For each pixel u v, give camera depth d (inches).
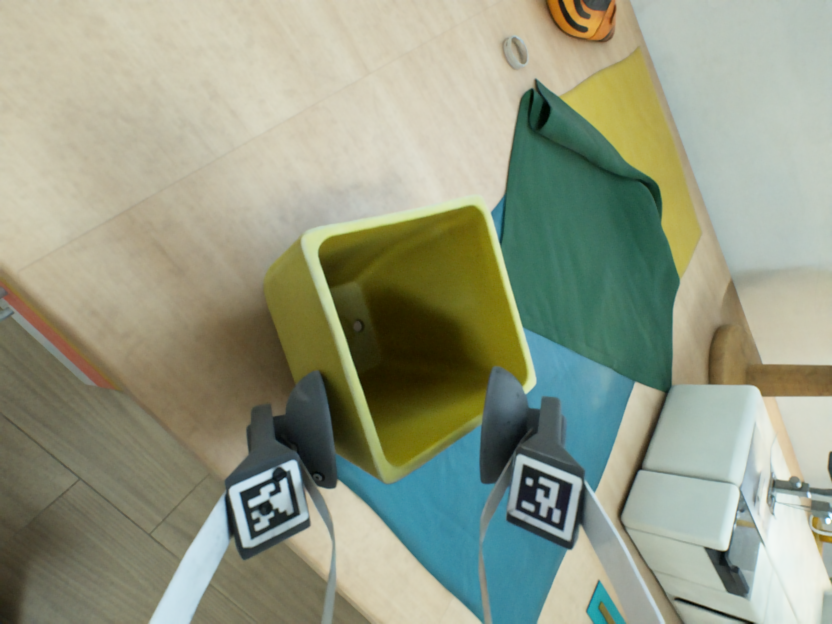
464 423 6.91
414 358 9.70
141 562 31.62
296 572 38.52
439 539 10.83
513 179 13.87
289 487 4.92
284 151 9.23
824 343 26.33
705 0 19.74
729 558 14.13
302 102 9.59
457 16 13.02
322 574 9.29
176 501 33.33
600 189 17.26
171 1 8.09
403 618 10.02
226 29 8.69
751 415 16.25
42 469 28.73
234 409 8.16
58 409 29.51
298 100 9.53
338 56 10.28
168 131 7.87
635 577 3.63
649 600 3.39
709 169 23.91
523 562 12.65
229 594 35.03
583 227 16.22
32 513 28.23
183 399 7.65
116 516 30.96
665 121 22.12
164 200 7.74
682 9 20.37
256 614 36.15
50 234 6.71
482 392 8.01
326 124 9.92
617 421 16.60
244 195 8.62
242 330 8.37
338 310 9.47
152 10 7.88
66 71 7.01
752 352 24.86
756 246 25.04
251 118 8.85
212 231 8.19
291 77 9.48
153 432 32.81
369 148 10.60
